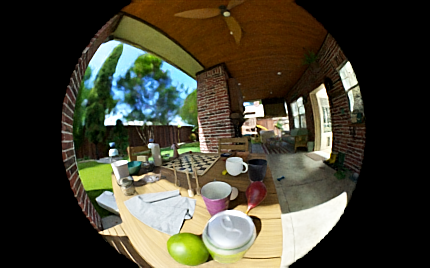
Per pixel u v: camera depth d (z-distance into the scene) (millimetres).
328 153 1117
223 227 62
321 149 1495
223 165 556
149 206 166
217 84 2031
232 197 220
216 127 2089
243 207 190
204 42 1206
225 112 1976
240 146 1190
